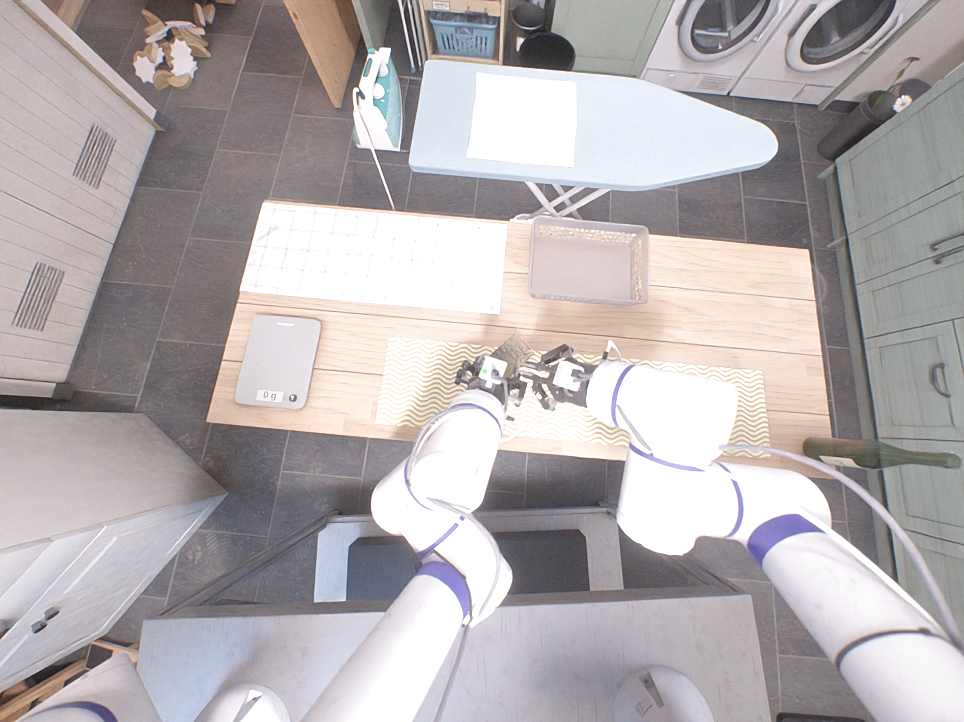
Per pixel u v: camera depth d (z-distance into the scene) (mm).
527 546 1260
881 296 1540
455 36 1860
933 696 225
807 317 805
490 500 1529
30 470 1002
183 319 1683
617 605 678
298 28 1556
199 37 1999
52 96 1451
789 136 1985
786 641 1429
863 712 1378
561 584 1235
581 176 854
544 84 913
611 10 1646
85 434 1252
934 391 1323
